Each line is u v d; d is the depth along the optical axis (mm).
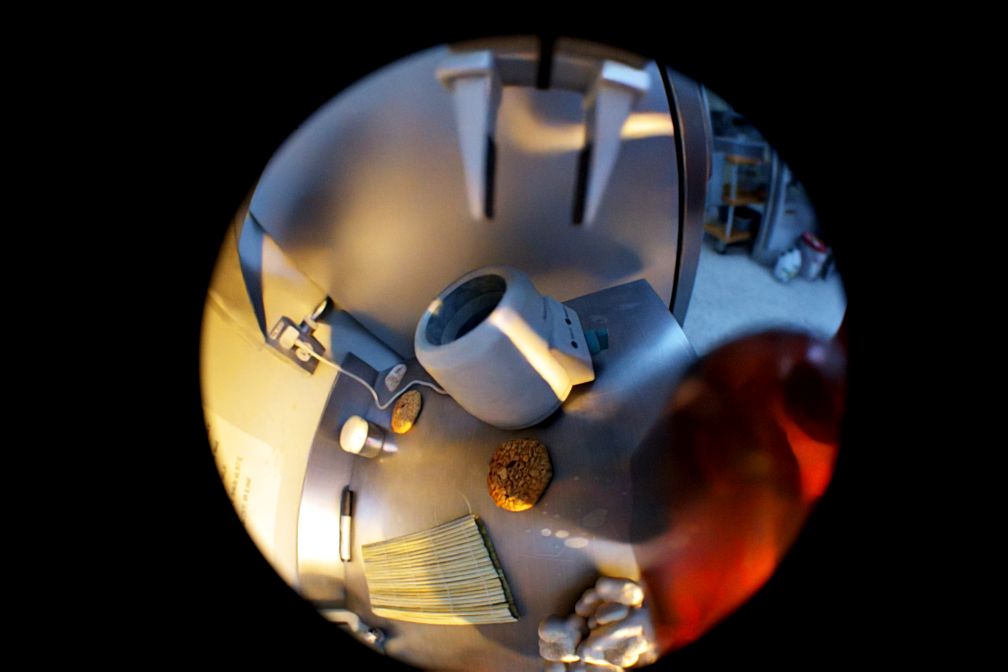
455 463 217
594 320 255
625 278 331
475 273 175
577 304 282
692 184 181
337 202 171
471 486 195
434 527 170
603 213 239
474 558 140
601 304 265
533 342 141
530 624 92
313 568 114
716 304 1054
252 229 126
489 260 297
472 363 125
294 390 228
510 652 72
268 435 160
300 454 206
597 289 351
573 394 212
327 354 312
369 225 216
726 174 1453
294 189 123
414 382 325
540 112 131
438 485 208
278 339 189
